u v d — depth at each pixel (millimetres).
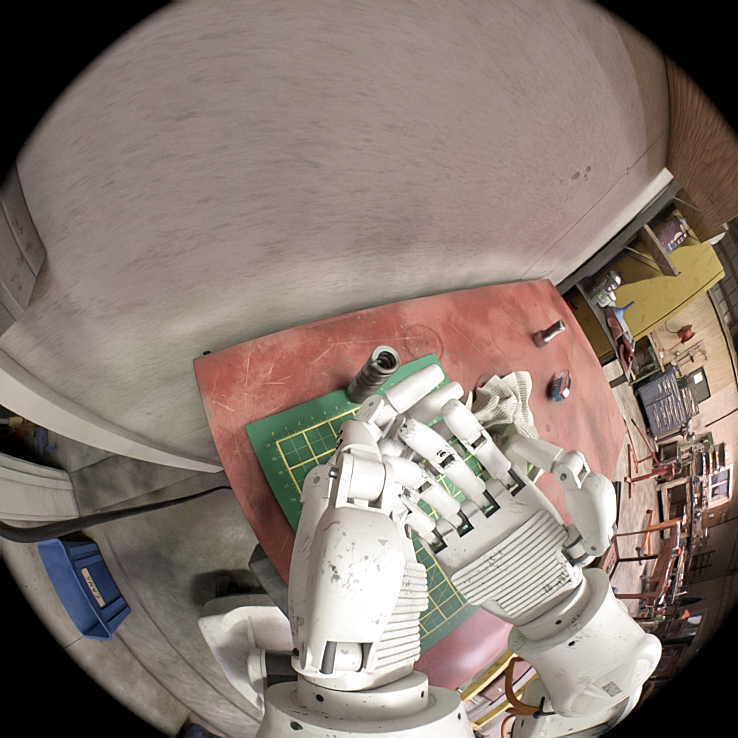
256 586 678
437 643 154
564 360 438
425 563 196
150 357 173
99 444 182
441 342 319
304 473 198
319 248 189
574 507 86
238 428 195
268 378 223
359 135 107
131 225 74
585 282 837
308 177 122
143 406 224
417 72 69
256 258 163
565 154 159
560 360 430
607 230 458
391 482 62
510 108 101
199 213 102
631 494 1839
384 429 124
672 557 592
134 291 110
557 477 97
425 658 141
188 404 294
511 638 83
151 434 295
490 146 141
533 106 97
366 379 198
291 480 192
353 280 256
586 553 86
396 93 83
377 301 325
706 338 1615
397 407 124
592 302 740
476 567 109
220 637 307
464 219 234
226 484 830
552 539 98
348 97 78
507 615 87
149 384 201
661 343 2546
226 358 214
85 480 479
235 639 324
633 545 1606
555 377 397
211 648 267
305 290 231
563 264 580
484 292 410
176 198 83
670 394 2276
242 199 112
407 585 88
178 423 324
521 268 458
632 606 1171
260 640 392
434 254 279
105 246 68
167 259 112
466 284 410
